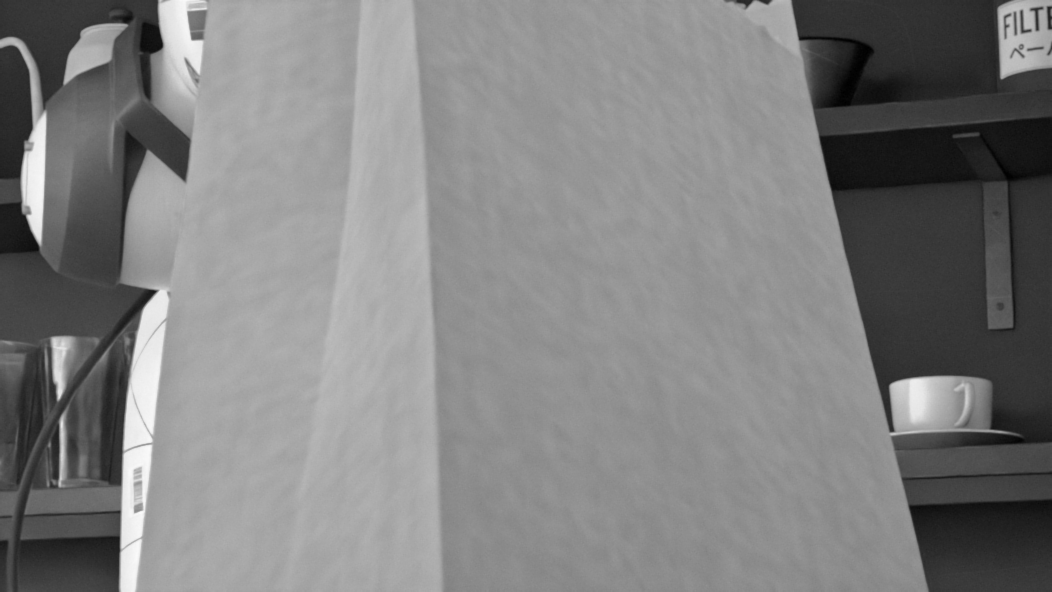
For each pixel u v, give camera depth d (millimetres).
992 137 2308
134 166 1215
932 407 2278
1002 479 2201
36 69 2680
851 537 489
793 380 511
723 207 536
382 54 496
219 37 557
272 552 435
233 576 438
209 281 503
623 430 450
